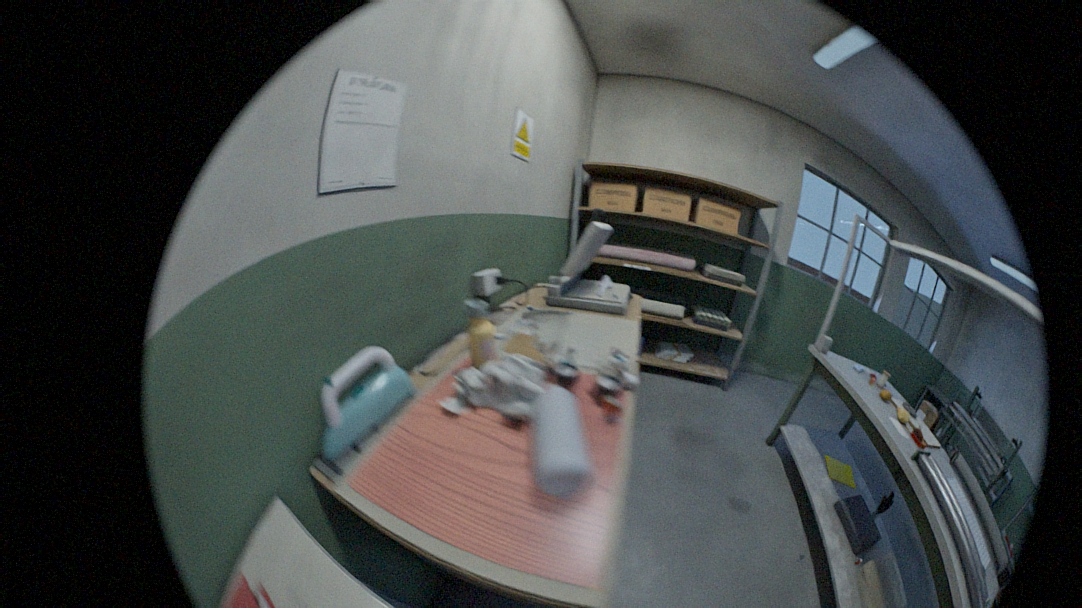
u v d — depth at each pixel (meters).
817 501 1.074
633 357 0.780
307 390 0.306
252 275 0.121
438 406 0.519
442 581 0.843
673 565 1.042
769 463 1.602
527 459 0.438
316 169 0.147
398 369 0.492
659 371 2.486
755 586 0.909
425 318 0.660
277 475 0.222
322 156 0.138
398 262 0.488
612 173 1.650
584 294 1.120
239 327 0.122
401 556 0.608
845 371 1.057
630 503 1.326
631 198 1.625
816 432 1.583
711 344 2.632
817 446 1.453
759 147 1.308
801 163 1.247
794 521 1.200
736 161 1.475
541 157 1.003
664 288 2.391
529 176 0.976
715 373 2.296
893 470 0.571
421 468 0.385
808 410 2.214
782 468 1.563
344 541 0.384
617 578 0.986
